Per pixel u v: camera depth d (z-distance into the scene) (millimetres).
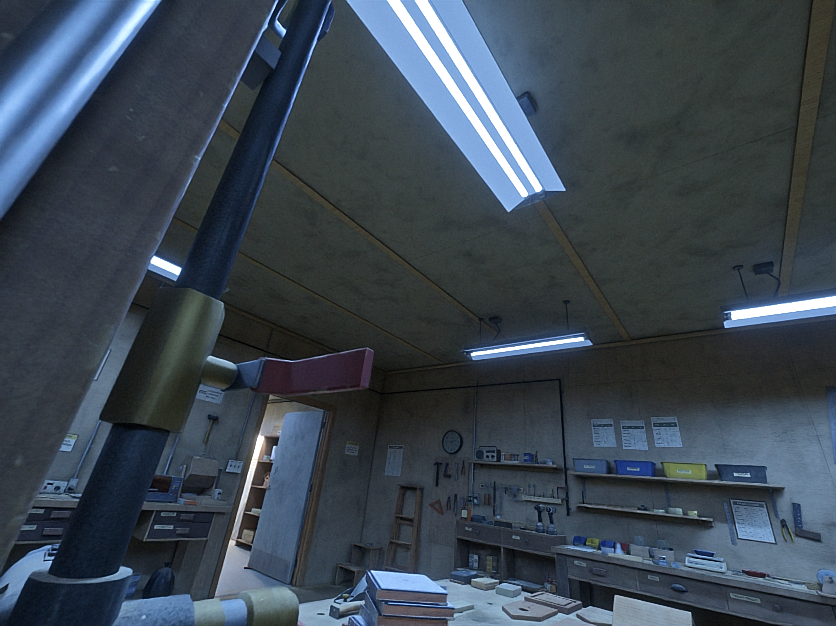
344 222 2765
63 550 130
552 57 1596
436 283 3434
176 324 162
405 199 2476
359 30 1580
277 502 5171
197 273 179
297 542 4639
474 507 4438
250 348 4506
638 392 3867
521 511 4101
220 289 187
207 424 3971
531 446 4314
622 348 4133
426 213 2580
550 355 4613
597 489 3748
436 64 1347
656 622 998
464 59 1354
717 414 3409
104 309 119
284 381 177
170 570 3166
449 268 3181
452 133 1591
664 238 2556
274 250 3214
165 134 144
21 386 102
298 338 5061
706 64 1559
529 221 2544
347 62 1706
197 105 157
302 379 170
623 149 1964
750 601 2446
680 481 3244
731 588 2519
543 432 4294
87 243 119
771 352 3351
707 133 1834
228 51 174
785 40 1453
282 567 4606
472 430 4857
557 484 3989
